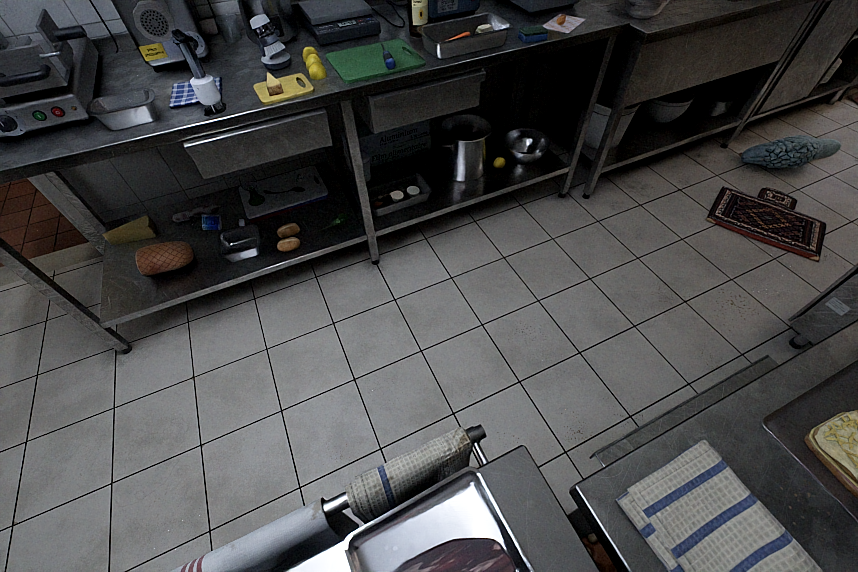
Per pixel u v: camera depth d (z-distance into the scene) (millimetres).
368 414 1535
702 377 1599
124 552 1273
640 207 2235
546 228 2147
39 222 2264
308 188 1999
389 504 663
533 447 1446
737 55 1963
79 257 2087
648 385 1583
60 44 1057
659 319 1774
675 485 554
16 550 1283
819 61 2355
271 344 1736
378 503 638
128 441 1490
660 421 672
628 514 541
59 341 1769
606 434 1469
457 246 2078
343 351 1707
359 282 1942
